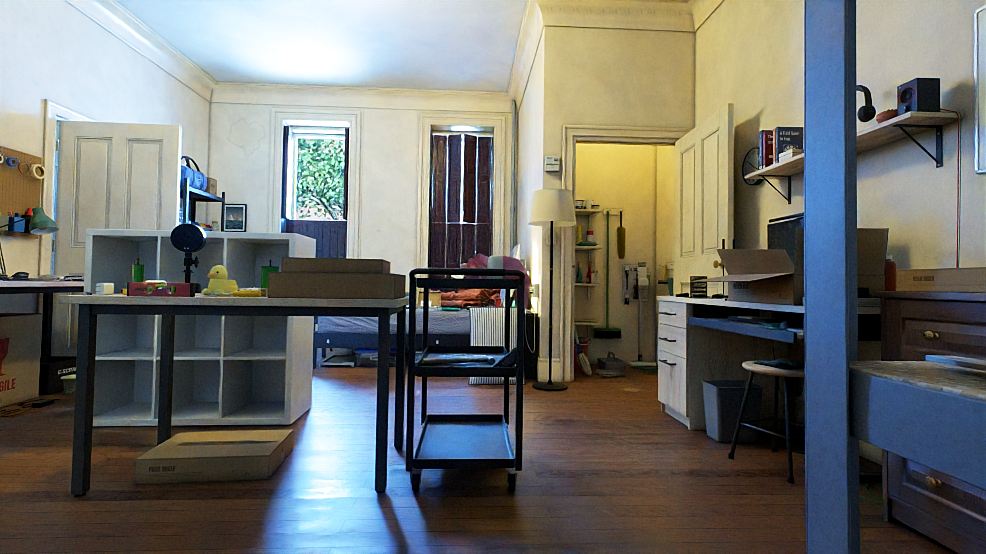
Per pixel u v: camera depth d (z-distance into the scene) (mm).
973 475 215
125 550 1442
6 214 3379
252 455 1958
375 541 1506
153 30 4688
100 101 4243
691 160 3816
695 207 3716
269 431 2265
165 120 5143
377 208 6082
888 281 1958
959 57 1928
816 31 310
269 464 1967
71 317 3792
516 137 6200
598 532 1580
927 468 1551
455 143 6314
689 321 2685
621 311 4942
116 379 2846
